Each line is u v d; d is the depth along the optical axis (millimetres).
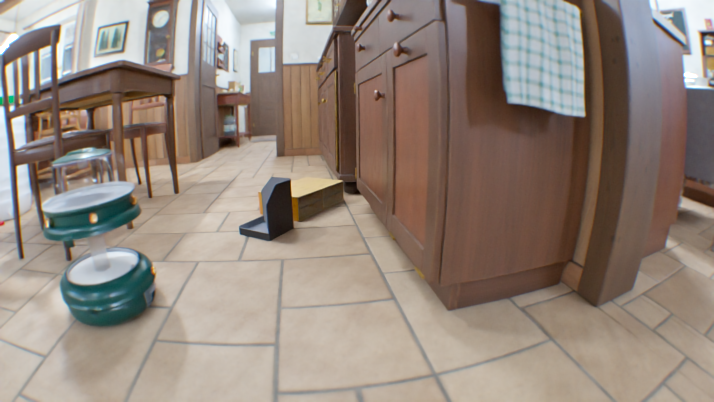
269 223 1143
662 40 616
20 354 356
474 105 581
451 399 447
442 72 561
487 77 571
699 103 724
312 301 773
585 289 663
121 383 415
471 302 715
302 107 3334
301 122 3372
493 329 622
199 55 3183
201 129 3396
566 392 395
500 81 577
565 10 481
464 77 565
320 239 1172
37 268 754
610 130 568
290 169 2621
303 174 2398
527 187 642
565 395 389
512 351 543
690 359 311
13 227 1122
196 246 1088
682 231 956
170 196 1817
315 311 730
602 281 602
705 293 481
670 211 794
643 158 531
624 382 357
